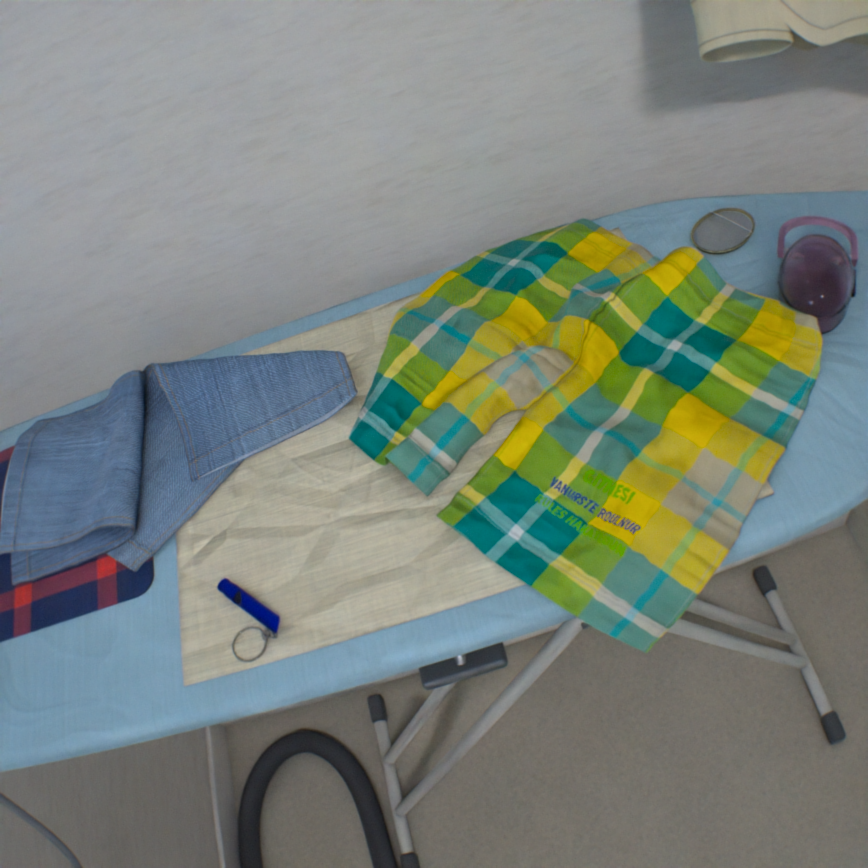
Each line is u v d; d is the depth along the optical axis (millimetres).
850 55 631
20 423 699
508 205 691
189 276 672
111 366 726
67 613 554
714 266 607
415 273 727
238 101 563
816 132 693
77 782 906
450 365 598
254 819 1258
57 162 560
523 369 558
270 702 486
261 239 661
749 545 470
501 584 491
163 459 618
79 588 565
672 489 490
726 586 1343
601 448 524
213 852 1177
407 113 603
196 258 660
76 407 688
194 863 1103
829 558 1321
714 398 530
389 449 571
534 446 536
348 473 571
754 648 1058
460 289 645
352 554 530
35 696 518
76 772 913
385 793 1270
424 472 540
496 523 515
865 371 517
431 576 506
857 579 1284
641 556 473
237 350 678
